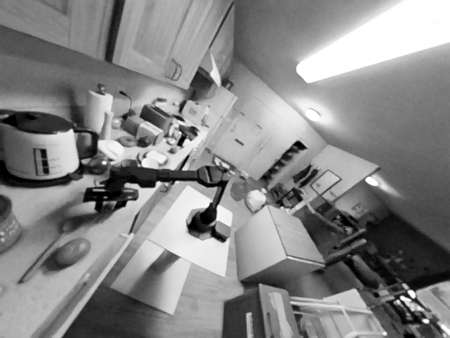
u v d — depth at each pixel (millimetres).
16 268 220
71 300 362
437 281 3170
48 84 422
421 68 599
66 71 450
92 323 594
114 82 678
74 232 316
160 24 390
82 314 597
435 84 608
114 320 646
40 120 291
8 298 193
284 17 940
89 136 489
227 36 1021
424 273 3445
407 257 3906
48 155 312
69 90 497
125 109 864
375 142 1567
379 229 4930
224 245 670
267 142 3466
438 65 537
